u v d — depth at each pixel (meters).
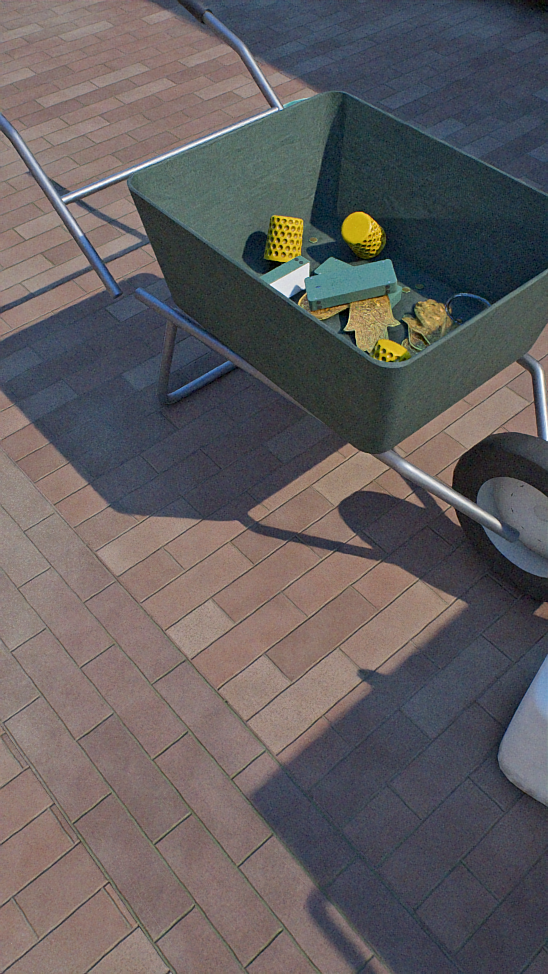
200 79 2.728
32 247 2.132
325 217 1.681
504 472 1.330
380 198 1.574
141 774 1.265
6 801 1.240
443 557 1.523
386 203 1.568
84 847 1.199
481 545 1.479
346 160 1.600
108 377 1.825
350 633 1.422
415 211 1.524
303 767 1.274
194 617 1.441
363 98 2.648
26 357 1.866
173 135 2.496
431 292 1.530
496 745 1.297
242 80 2.725
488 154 2.431
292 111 1.508
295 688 1.357
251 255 1.601
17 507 1.592
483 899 1.157
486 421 1.743
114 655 1.393
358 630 1.426
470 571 1.503
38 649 1.399
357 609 1.452
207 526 1.566
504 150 2.445
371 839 1.207
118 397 1.785
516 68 2.784
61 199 1.518
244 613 1.446
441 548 1.535
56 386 1.806
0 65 2.788
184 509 1.592
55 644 1.405
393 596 1.469
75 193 1.532
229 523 1.571
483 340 1.209
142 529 1.561
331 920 1.138
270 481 1.637
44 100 2.633
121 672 1.373
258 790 1.250
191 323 1.486
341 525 1.569
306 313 1.130
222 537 1.550
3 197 2.279
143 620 1.435
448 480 1.640
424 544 1.541
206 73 2.756
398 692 1.353
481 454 1.348
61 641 1.409
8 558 1.517
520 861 1.189
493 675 1.373
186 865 1.182
